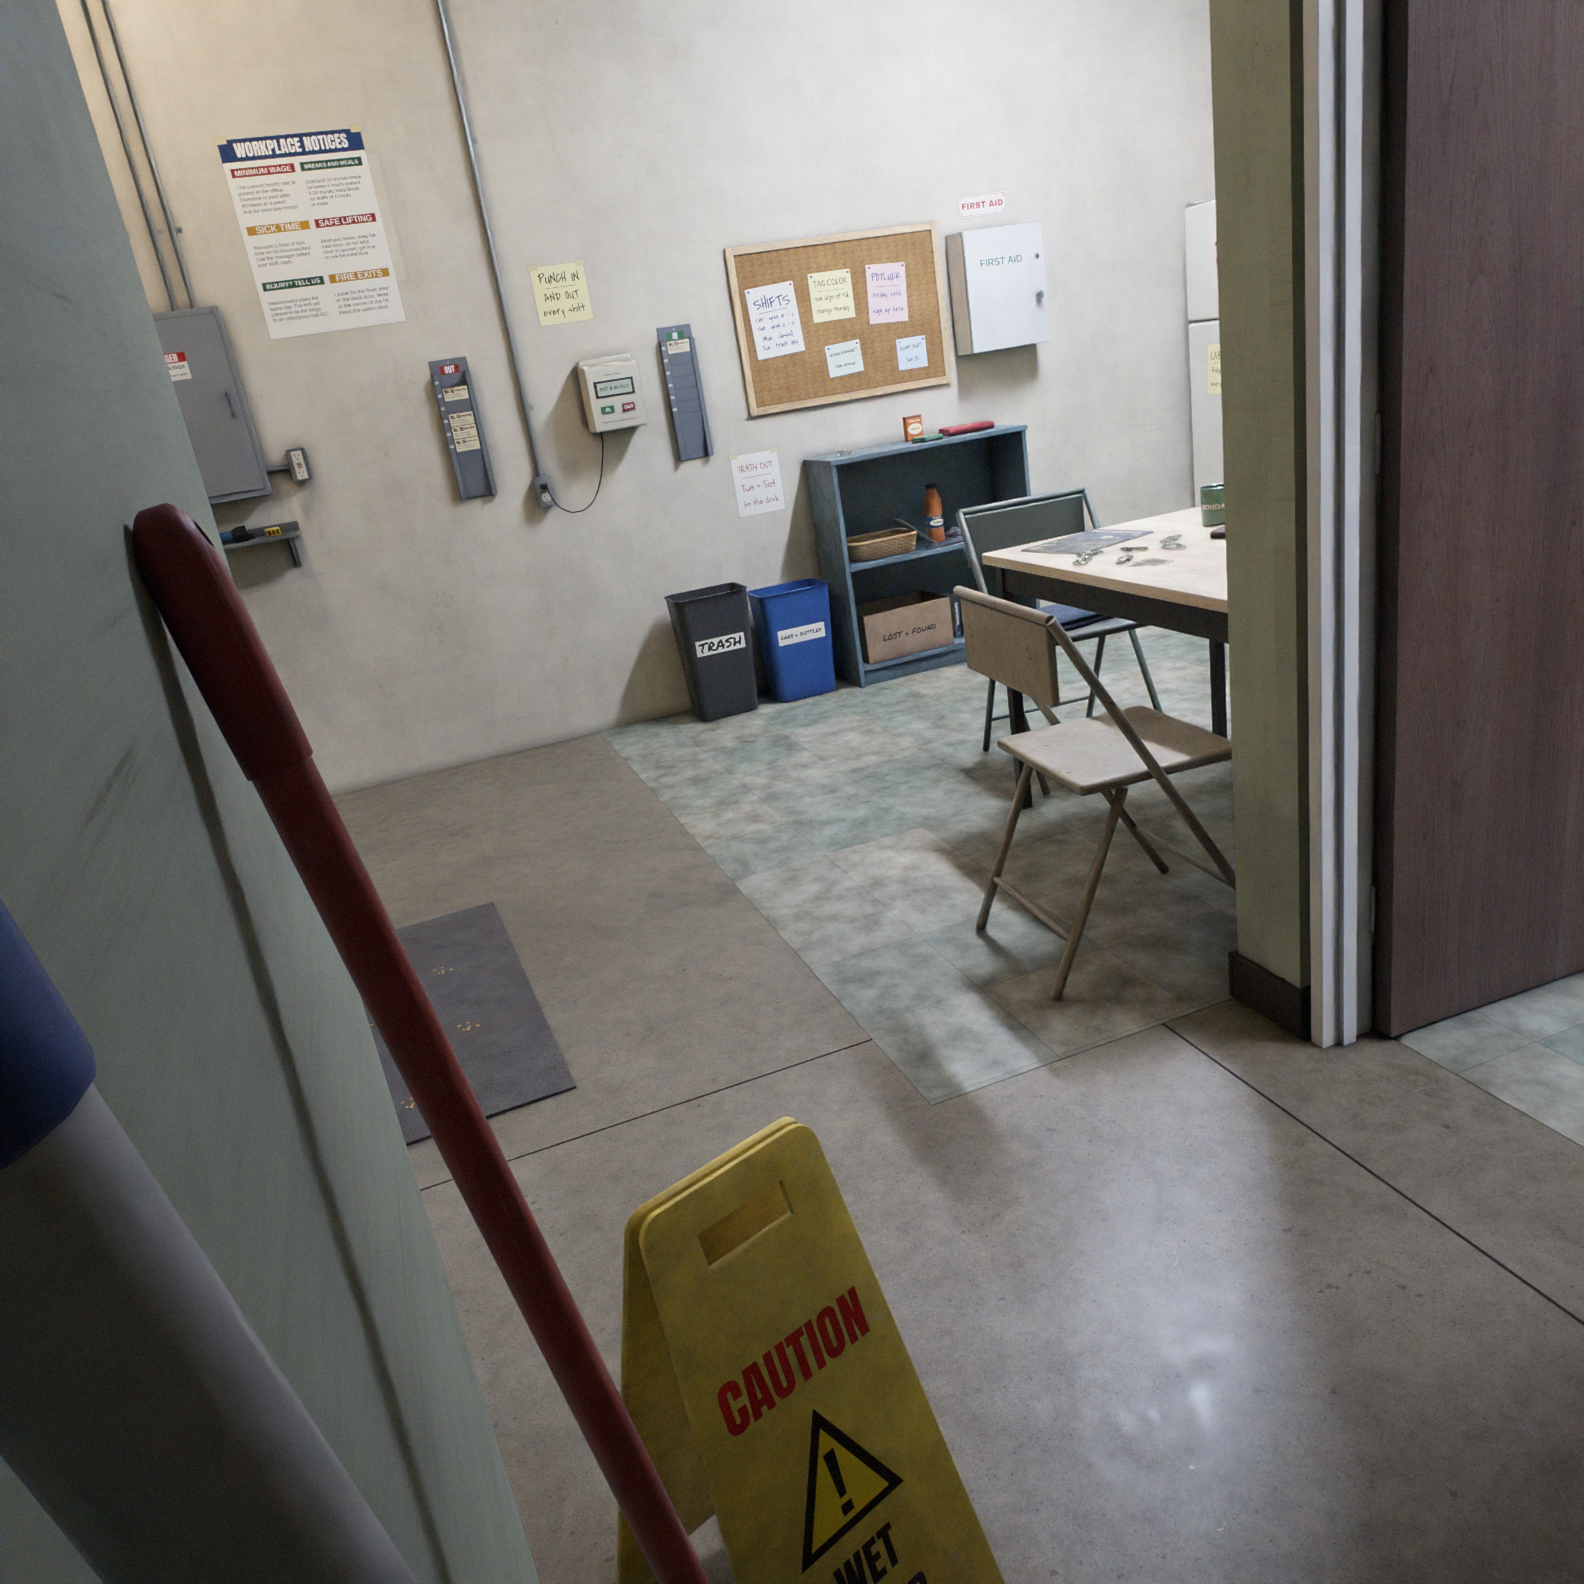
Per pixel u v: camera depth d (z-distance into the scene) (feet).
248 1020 1.303
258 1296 1.033
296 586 14.601
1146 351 17.643
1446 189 5.722
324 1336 1.260
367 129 13.589
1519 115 5.733
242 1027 1.262
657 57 14.399
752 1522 3.659
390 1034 1.601
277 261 13.629
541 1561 4.808
